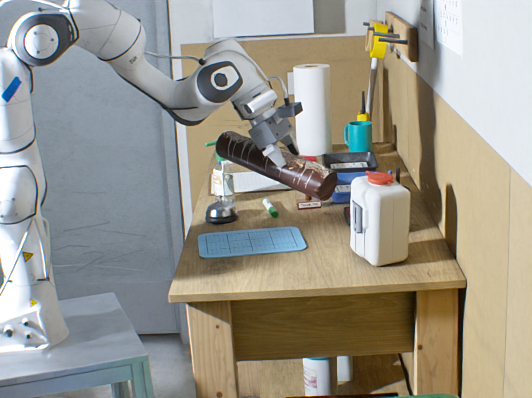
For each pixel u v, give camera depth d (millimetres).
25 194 1727
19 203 1717
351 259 1961
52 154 3502
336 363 2708
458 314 1937
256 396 3208
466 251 1818
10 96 1733
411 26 2379
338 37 3393
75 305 2087
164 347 3622
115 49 1808
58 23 1708
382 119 3365
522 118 1324
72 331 1939
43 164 3510
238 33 3215
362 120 2952
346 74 3431
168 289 3678
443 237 2085
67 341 1887
